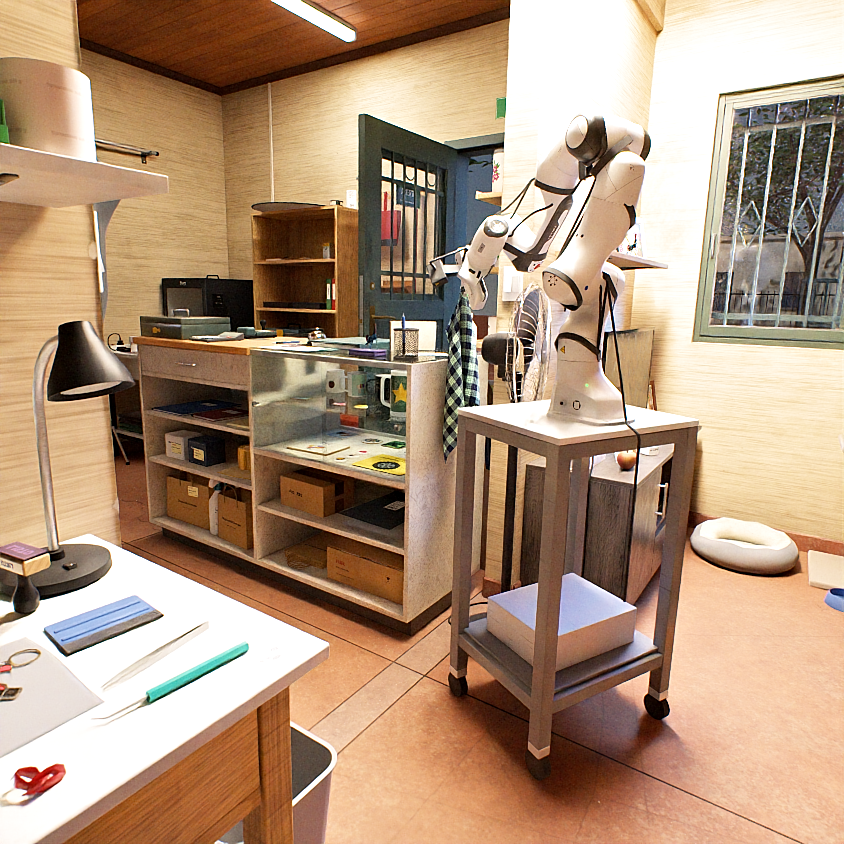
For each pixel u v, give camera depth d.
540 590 1.353
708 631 2.107
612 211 1.350
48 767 0.440
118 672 0.573
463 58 3.414
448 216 3.520
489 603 1.661
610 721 1.644
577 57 2.114
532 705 1.412
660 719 1.638
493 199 2.168
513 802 1.372
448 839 1.275
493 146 3.434
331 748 1.111
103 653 0.603
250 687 0.555
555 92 2.001
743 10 2.633
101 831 0.471
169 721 0.509
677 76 2.816
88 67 3.784
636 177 1.325
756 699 1.748
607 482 2.024
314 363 2.501
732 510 2.966
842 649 2.013
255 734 0.599
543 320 1.973
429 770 1.461
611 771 1.469
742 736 1.597
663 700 1.637
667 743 1.566
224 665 0.587
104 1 3.239
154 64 4.107
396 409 2.011
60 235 0.822
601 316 1.441
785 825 1.326
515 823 1.317
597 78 2.294
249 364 2.224
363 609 2.148
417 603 2.009
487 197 2.137
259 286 4.230
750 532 2.802
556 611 1.351
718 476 2.979
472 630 1.680
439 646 1.983
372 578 2.106
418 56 3.575
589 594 1.692
